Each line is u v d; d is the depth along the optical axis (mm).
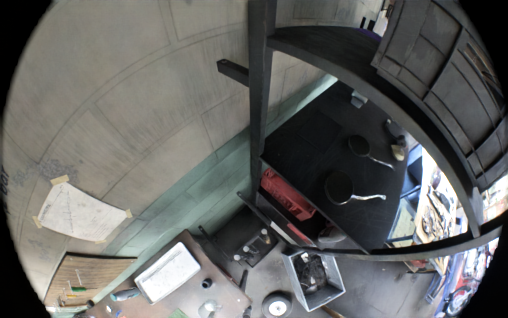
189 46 242
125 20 113
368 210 397
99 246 311
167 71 247
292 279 1204
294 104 855
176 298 586
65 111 110
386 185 438
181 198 599
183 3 160
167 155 399
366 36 341
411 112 110
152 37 174
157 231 598
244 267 1380
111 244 367
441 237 672
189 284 647
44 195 96
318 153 504
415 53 81
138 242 515
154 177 405
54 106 84
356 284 1181
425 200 962
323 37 209
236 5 229
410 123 109
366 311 932
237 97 468
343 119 597
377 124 598
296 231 988
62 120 111
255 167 587
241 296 631
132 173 326
